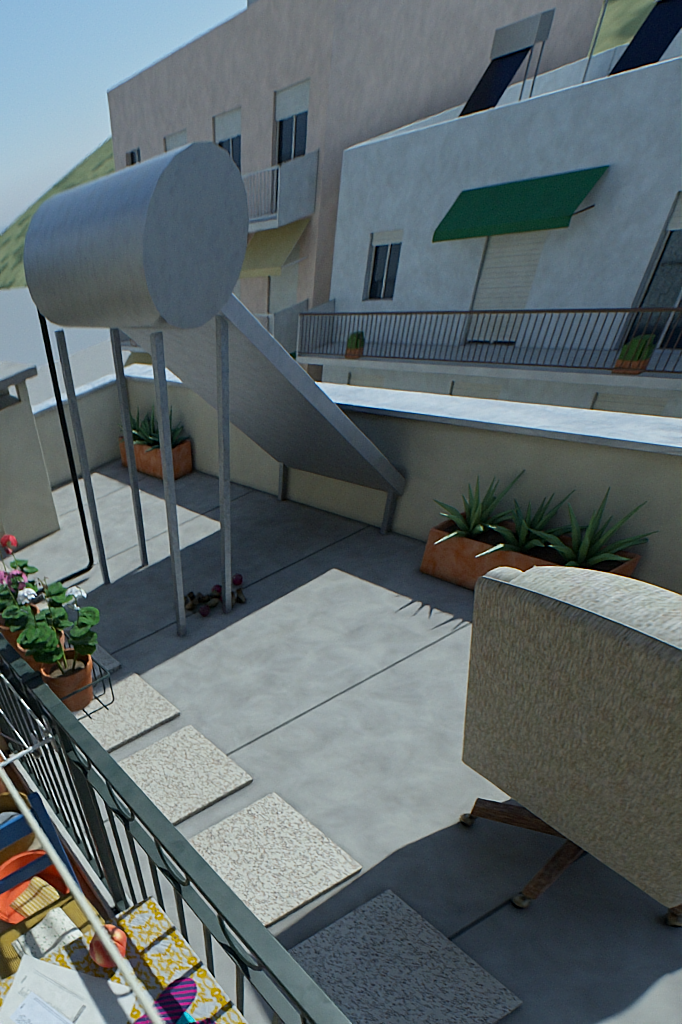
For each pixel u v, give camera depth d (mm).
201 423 4589
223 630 3241
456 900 1886
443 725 2395
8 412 4073
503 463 2779
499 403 2834
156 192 1909
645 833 1341
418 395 3155
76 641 1418
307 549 3616
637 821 1339
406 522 3394
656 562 2441
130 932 1274
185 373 3209
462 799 2136
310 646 2958
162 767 2583
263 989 934
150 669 3159
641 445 2281
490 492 2802
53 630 1391
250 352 2503
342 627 3000
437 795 2173
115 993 1187
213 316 2229
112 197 2107
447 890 1916
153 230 1971
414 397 3150
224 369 2451
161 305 2126
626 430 2364
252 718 2700
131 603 3693
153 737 2778
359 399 3331
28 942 1635
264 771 2461
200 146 1885
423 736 2381
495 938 1777
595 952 1684
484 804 1964
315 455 3432
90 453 5490
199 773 2503
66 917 1646
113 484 5209
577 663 1204
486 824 2044
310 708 2652
